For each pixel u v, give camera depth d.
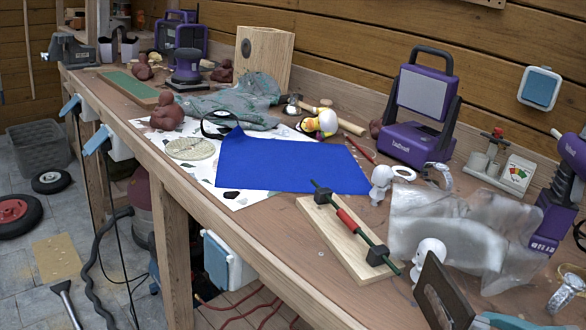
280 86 1.047
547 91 0.577
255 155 0.645
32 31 2.234
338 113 0.981
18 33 2.159
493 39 0.676
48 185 1.784
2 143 2.242
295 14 1.069
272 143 0.708
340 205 0.509
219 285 0.496
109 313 1.174
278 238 0.438
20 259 1.322
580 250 0.488
